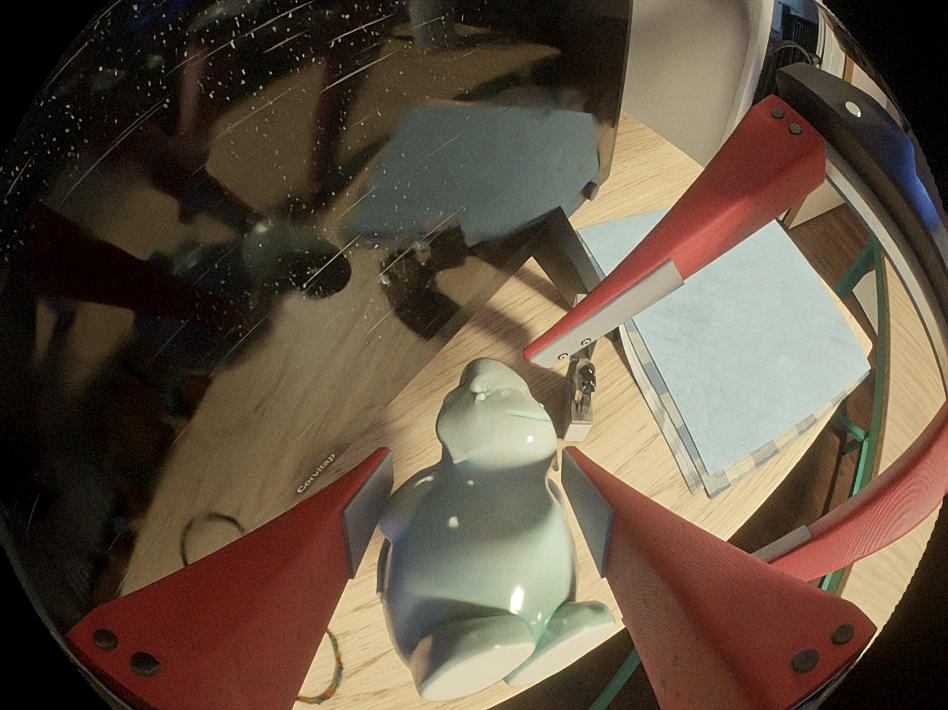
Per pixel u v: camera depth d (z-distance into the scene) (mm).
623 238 323
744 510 219
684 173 362
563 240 247
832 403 238
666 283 116
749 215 98
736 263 303
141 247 74
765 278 294
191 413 112
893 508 50
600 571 85
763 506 896
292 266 117
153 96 56
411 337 196
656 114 508
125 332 80
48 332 60
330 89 90
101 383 80
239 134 79
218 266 95
